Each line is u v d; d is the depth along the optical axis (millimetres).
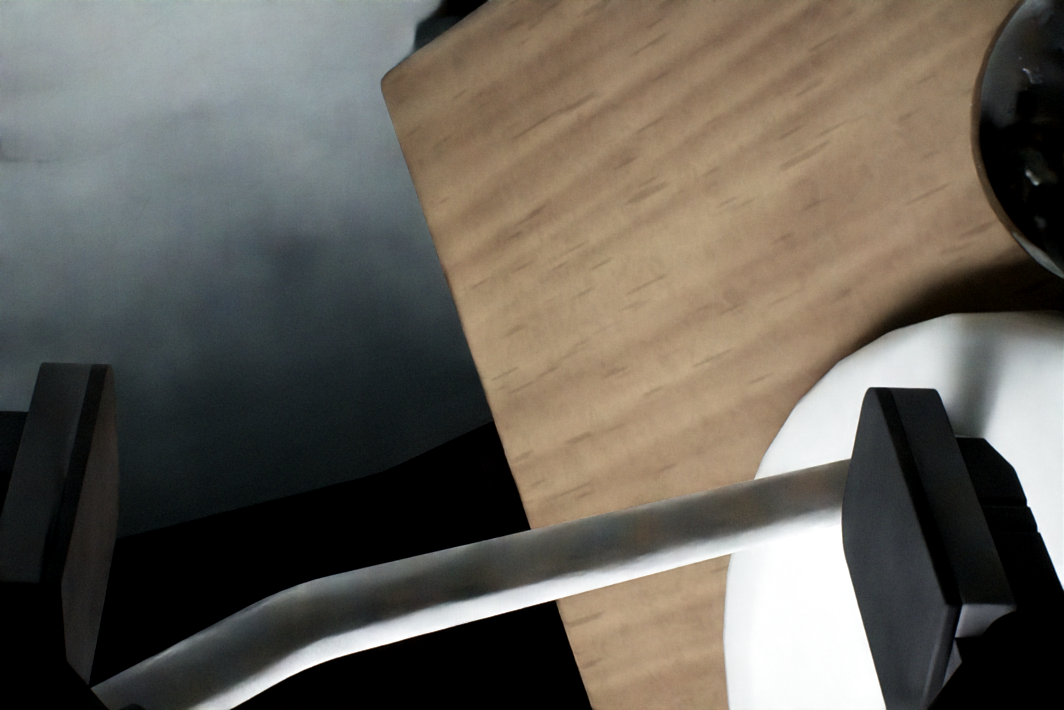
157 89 475
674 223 417
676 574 431
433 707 1492
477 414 1355
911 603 198
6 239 557
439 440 1435
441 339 987
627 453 436
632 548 276
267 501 1447
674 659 436
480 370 464
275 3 445
